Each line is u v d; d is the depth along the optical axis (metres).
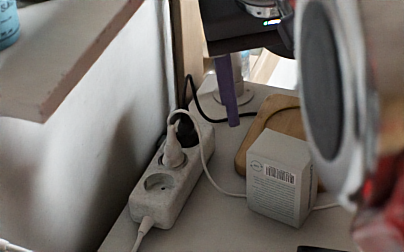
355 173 0.304
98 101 0.999
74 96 0.936
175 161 1.053
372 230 0.316
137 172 1.167
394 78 0.285
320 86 0.329
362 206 0.320
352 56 0.289
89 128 0.990
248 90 1.236
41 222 0.921
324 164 0.346
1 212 0.834
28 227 0.894
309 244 1.002
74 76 0.594
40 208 0.912
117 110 1.058
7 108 0.570
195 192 1.079
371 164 0.296
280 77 1.897
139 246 1.010
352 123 0.295
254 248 1.000
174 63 1.221
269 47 1.015
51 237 0.952
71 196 0.980
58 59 0.596
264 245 1.003
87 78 0.958
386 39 0.285
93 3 0.655
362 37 0.286
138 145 1.150
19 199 0.864
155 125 1.198
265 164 0.983
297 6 0.364
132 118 1.110
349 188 0.313
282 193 0.995
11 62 0.596
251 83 1.258
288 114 1.171
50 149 0.907
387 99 0.286
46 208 0.926
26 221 0.888
